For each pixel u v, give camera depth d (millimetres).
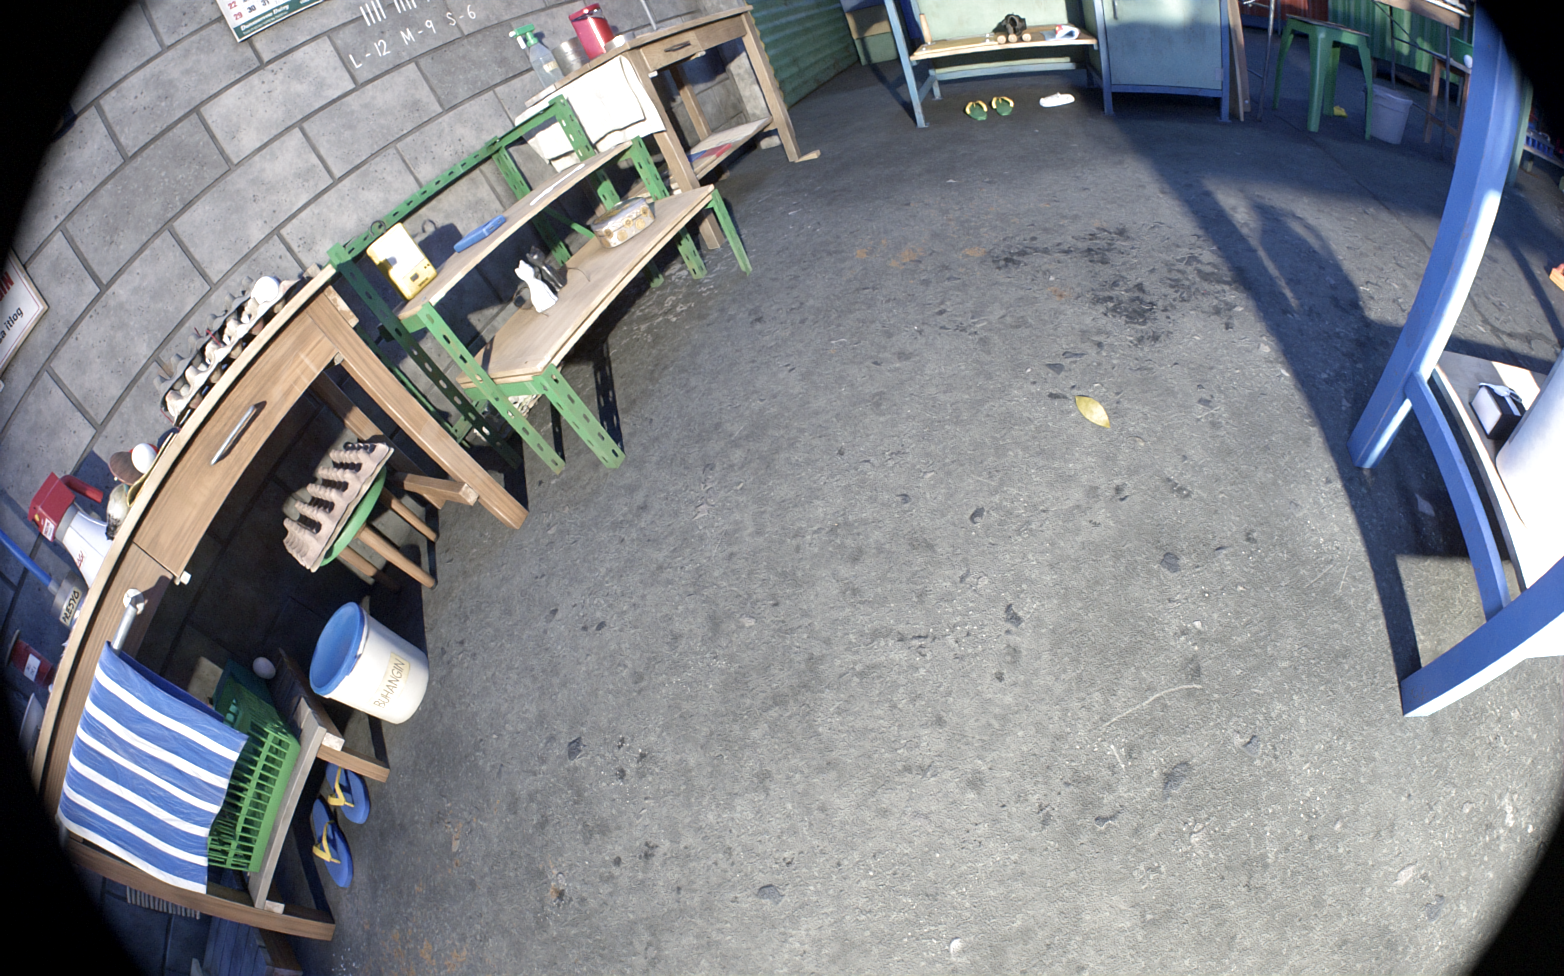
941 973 347
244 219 617
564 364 1328
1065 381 756
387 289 1002
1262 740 367
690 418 997
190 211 488
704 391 1039
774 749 554
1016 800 438
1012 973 326
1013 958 336
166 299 489
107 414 397
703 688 632
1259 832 313
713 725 595
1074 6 1526
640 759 590
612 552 837
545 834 548
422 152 990
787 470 826
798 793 513
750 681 619
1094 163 1230
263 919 351
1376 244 688
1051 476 662
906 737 519
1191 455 600
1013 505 655
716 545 775
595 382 1231
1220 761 377
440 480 896
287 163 670
